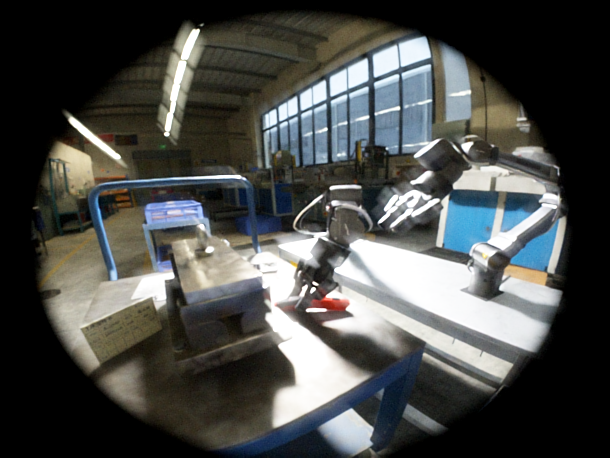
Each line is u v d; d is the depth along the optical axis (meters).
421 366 0.961
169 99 7.087
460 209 1.871
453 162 0.476
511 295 0.547
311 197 3.638
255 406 0.266
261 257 0.854
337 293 0.564
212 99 7.853
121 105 7.934
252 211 0.888
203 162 12.023
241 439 0.218
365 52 4.070
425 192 0.482
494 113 2.524
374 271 0.758
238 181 0.836
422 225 4.021
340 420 0.576
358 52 4.206
